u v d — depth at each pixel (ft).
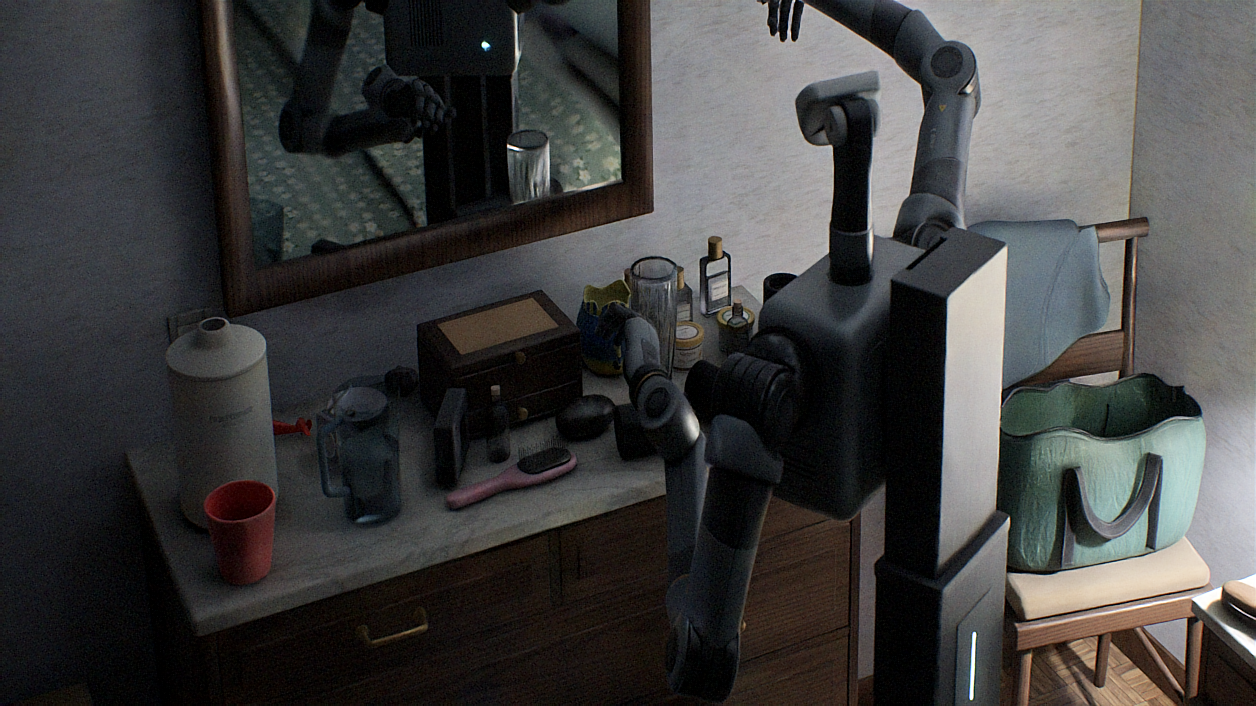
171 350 10.641
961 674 9.881
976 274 9.304
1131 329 13.674
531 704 11.231
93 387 11.354
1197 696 12.233
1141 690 14.704
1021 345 13.420
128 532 11.706
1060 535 12.755
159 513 10.931
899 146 13.208
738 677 11.819
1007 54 13.359
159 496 11.070
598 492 10.984
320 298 11.785
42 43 10.663
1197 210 13.516
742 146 12.699
